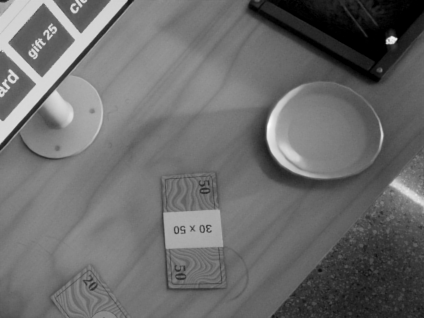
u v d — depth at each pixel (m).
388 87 0.530
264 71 0.576
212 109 0.584
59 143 0.625
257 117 0.565
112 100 0.627
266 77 0.574
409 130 0.513
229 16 0.608
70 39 0.449
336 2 0.560
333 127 0.531
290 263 0.515
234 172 0.557
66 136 0.624
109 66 0.641
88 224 0.593
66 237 0.598
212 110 0.583
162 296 0.545
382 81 0.534
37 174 0.632
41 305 0.585
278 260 0.519
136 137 0.604
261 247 0.528
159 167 0.585
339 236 0.508
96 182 0.604
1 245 0.621
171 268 0.547
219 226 0.543
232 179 0.555
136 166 0.594
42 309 0.583
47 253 0.600
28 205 0.624
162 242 0.561
